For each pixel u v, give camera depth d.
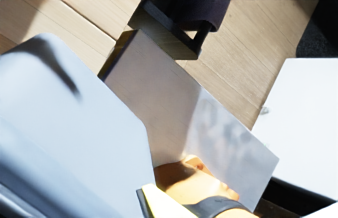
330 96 1.566
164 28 0.431
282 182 1.585
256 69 1.799
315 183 1.412
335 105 1.524
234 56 1.696
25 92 0.104
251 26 1.733
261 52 1.802
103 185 0.109
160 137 0.480
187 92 0.495
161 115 0.475
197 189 0.428
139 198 0.091
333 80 1.597
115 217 0.080
